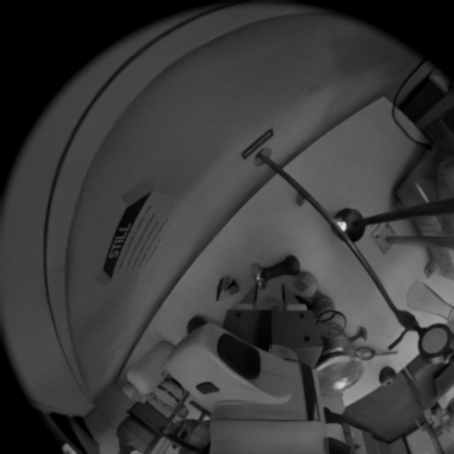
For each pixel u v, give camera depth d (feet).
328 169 0.946
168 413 1.984
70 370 0.304
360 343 1.125
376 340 1.096
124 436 1.048
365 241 0.993
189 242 1.045
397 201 0.857
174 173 0.459
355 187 0.936
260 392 0.233
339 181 0.950
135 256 0.622
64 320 0.221
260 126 0.538
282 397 0.237
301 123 0.694
